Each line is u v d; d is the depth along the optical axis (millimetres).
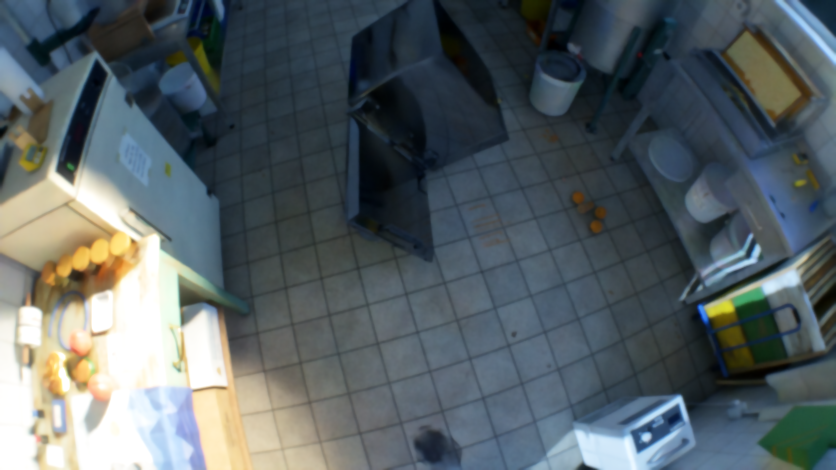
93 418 761
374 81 1493
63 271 863
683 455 1071
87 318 892
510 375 1651
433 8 1457
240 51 2659
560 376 1640
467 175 2108
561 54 2108
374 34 1641
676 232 1957
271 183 2095
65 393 782
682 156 1947
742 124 1158
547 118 2302
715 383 1559
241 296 1807
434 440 1527
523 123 2278
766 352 1207
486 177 2103
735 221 1480
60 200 750
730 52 1199
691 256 1688
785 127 1241
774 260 1104
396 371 1664
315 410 1578
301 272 1867
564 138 2233
